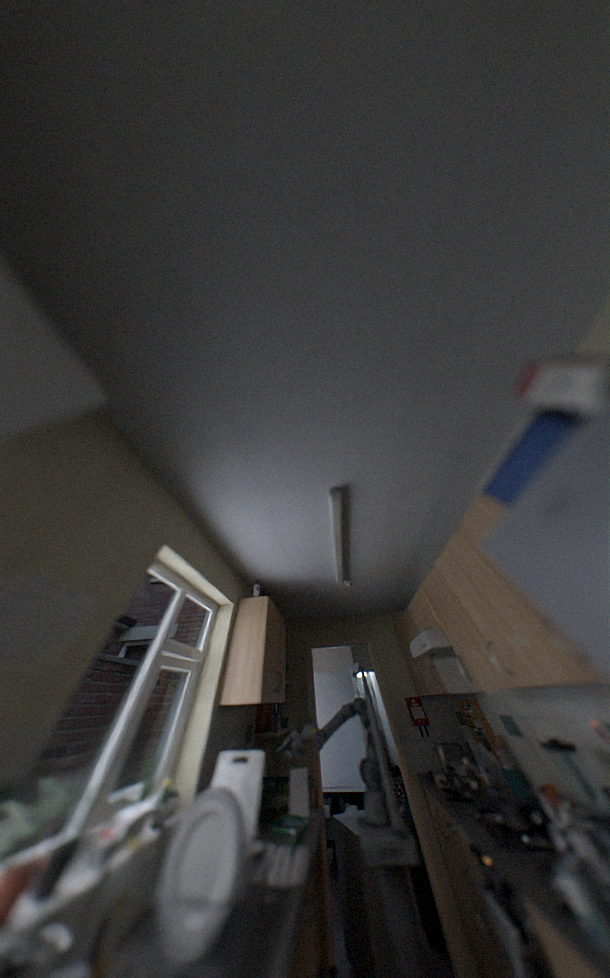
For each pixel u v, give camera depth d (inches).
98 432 33.86
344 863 68.62
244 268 24.33
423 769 77.45
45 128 18.12
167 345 29.19
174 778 42.88
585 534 15.52
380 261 24.32
